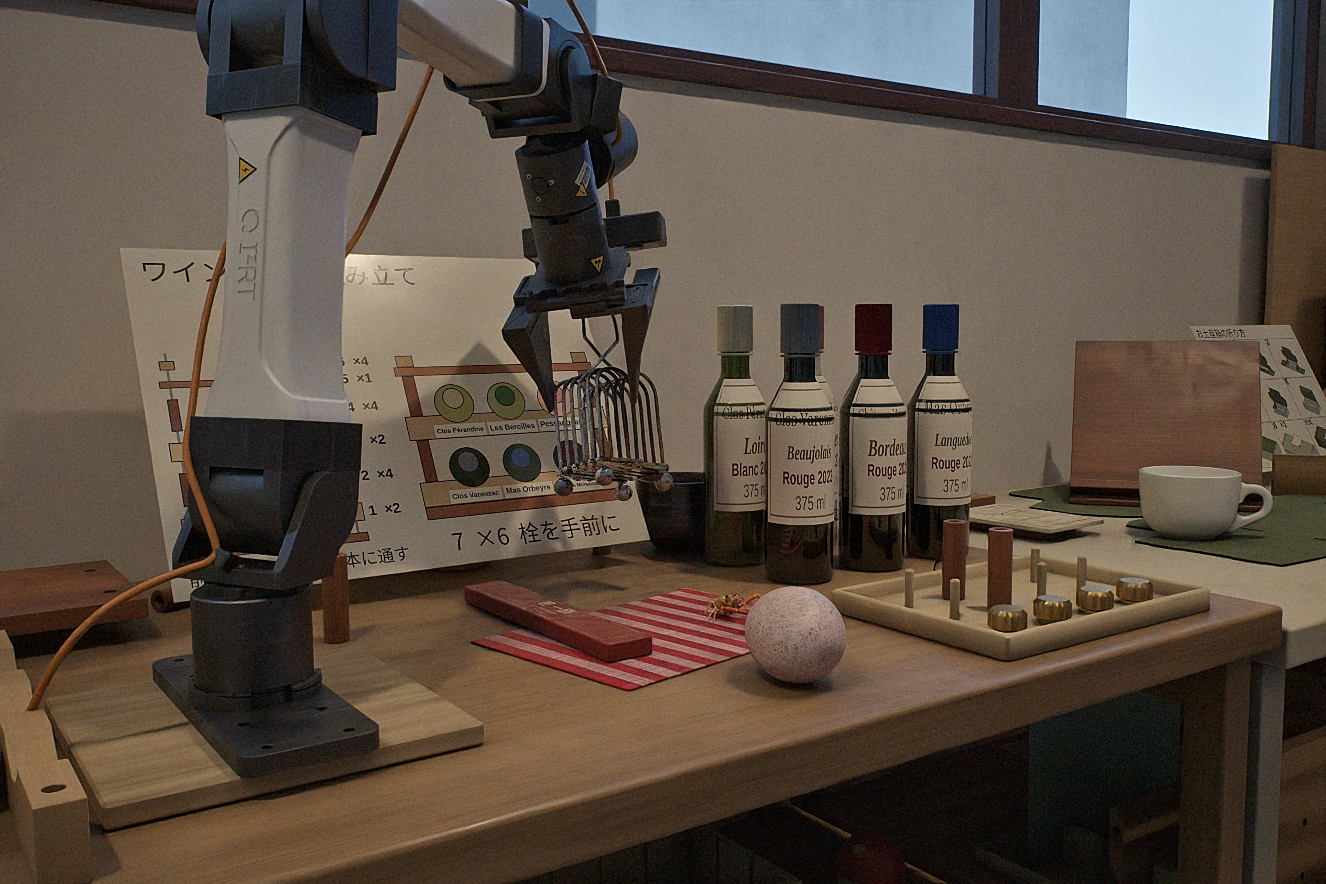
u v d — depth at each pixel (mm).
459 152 1182
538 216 912
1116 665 791
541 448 1068
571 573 1051
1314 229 2056
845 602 889
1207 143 1908
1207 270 1956
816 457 985
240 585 618
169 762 565
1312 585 1070
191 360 934
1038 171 1692
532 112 868
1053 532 1276
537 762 596
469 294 1098
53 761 505
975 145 1612
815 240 1460
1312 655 943
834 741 645
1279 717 964
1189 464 1525
